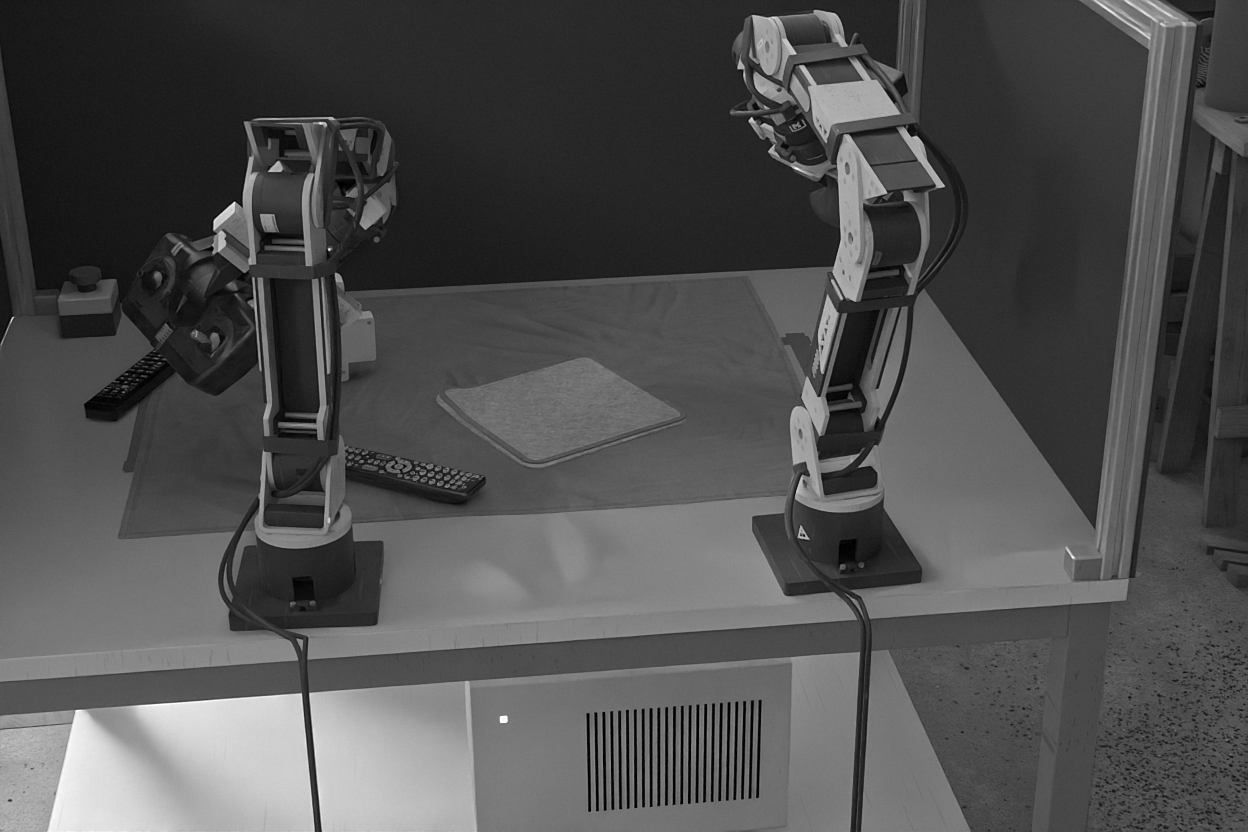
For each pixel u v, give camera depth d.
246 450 2.208
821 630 1.930
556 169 2.610
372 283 2.647
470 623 1.868
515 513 2.068
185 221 2.577
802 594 1.912
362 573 1.926
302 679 1.798
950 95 2.462
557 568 1.963
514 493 2.109
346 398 2.333
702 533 2.027
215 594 1.921
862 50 1.834
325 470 1.855
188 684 1.865
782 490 2.111
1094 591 1.938
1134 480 1.888
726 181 2.648
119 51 2.469
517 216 2.632
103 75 2.480
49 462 2.186
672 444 2.215
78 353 2.463
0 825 2.934
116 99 2.495
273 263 1.780
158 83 2.493
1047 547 1.995
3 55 2.453
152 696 1.866
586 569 1.961
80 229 2.563
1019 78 2.186
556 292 2.638
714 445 2.212
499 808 2.473
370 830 2.542
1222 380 3.650
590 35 2.537
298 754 2.697
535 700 2.409
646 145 2.611
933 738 3.123
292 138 1.882
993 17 2.267
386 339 2.495
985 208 2.342
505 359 2.435
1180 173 1.753
